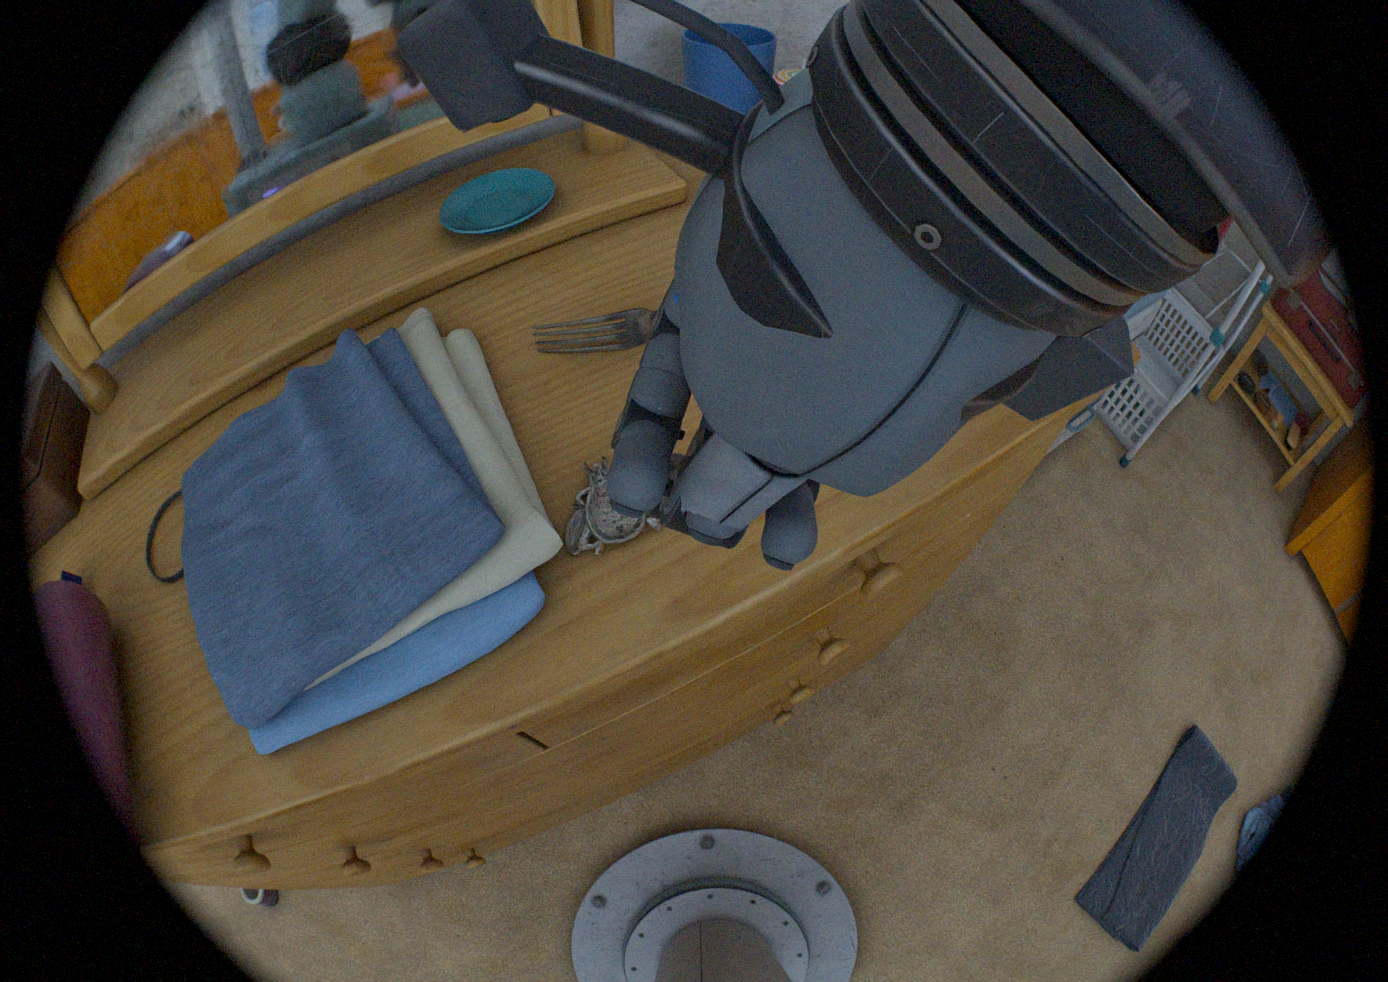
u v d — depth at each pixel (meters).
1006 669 1.082
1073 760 0.961
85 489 0.295
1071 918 0.766
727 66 0.442
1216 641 1.059
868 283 0.073
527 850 0.908
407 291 0.387
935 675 1.085
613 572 0.293
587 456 0.328
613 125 0.087
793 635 0.492
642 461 0.135
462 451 0.298
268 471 0.292
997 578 1.191
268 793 0.218
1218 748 0.909
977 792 0.950
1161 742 0.949
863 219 0.070
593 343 0.373
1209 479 1.319
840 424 0.086
